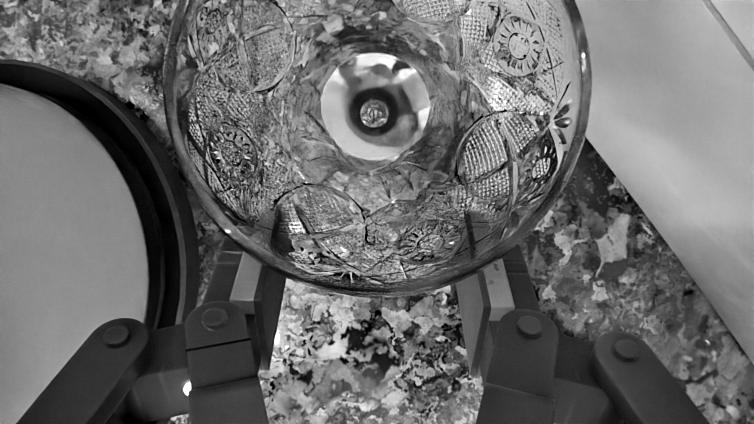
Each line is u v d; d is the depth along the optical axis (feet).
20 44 0.831
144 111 0.839
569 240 0.857
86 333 0.594
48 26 0.831
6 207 0.489
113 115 0.767
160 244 0.800
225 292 0.417
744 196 0.570
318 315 0.854
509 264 0.454
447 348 0.860
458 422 0.864
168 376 0.358
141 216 0.740
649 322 0.864
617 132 0.740
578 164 0.853
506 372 0.344
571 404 0.371
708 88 0.500
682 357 0.868
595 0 0.562
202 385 0.328
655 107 0.610
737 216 0.610
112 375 0.329
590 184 0.855
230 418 0.292
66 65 0.833
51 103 0.713
